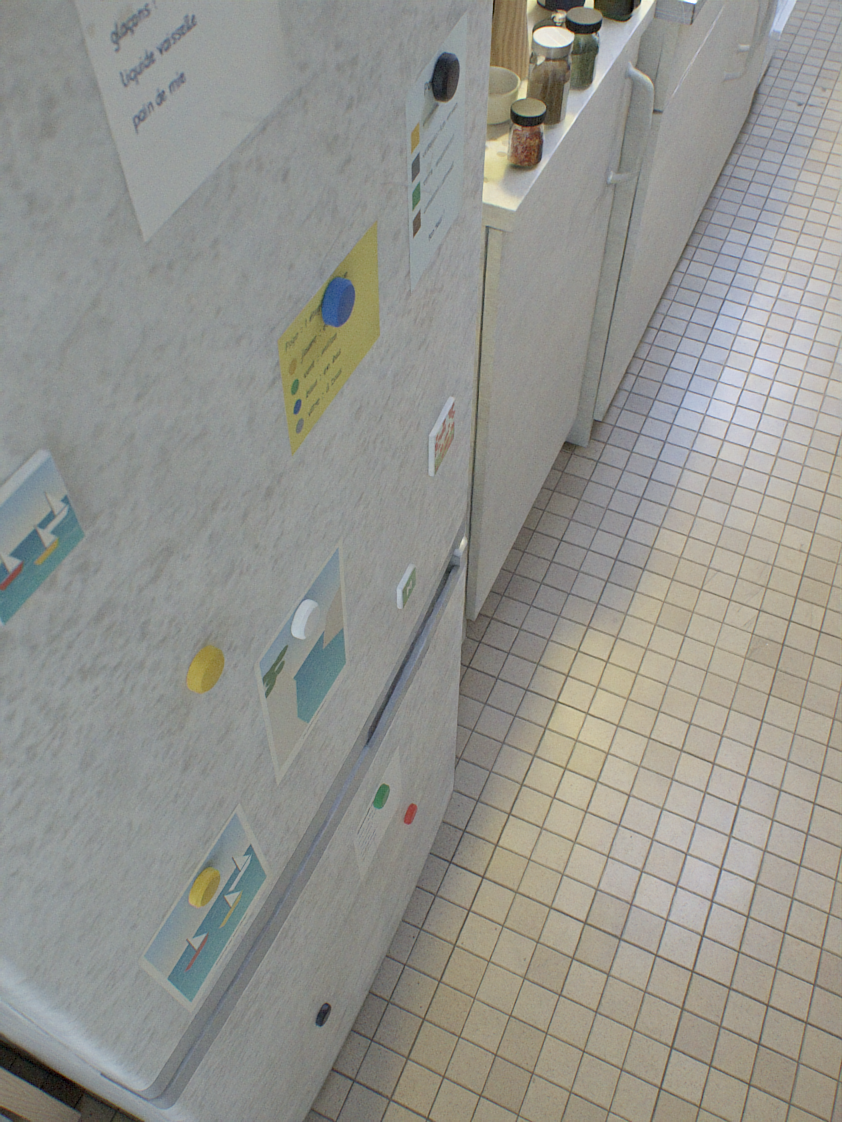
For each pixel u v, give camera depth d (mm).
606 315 1724
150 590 432
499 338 1185
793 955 1408
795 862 1488
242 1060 863
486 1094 1305
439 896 1458
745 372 2114
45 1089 1308
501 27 1129
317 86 416
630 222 1574
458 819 1527
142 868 530
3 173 277
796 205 2467
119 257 334
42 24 271
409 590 815
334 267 489
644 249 1692
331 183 456
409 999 1374
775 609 1755
